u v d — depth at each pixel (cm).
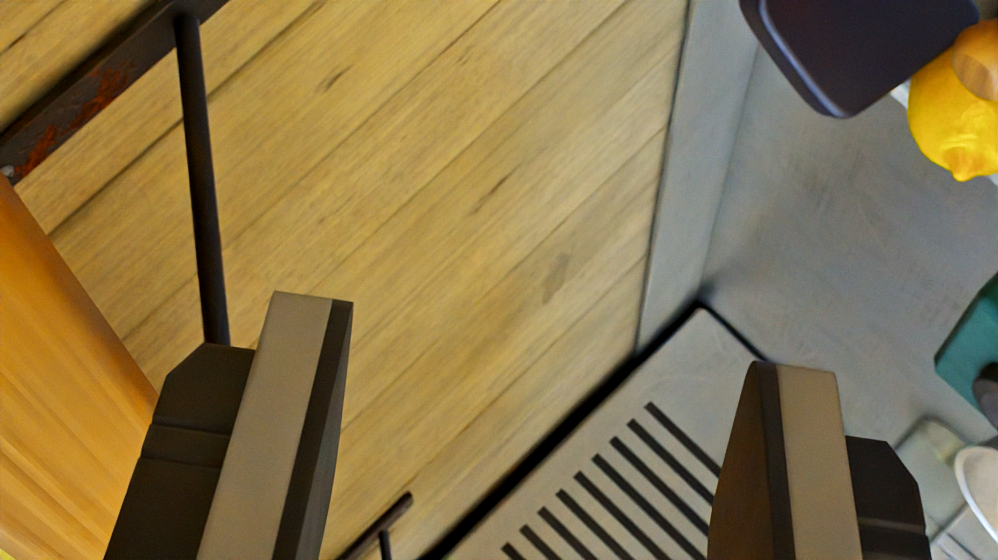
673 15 96.6
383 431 112.5
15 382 16.0
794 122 115.3
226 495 13.6
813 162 117.5
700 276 149.9
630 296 138.5
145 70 57.4
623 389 152.4
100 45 55.8
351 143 76.0
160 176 64.8
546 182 101.4
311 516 14.4
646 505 149.2
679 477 150.0
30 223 14.7
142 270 69.3
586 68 92.0
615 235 121.9
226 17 60.5
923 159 105.6
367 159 78.6
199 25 58.0
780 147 119.7
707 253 145.2
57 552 19.9
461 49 77.8
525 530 148.7
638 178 115.4
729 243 139.8
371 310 93.7
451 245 96.0
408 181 84.4
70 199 61.4
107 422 18.3
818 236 125.6
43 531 19.1
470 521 155.1
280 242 77.9
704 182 126.7
